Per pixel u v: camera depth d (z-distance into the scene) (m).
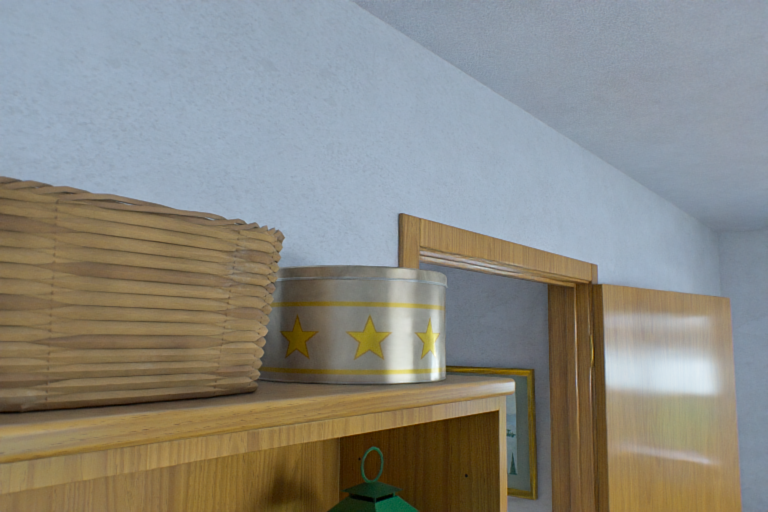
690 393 2.240
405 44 1.281
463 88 1.452
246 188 0.934
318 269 0.730
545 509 2.030
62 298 0.438
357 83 1.153
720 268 3.554
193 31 0.879
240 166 0.928
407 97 1.274
